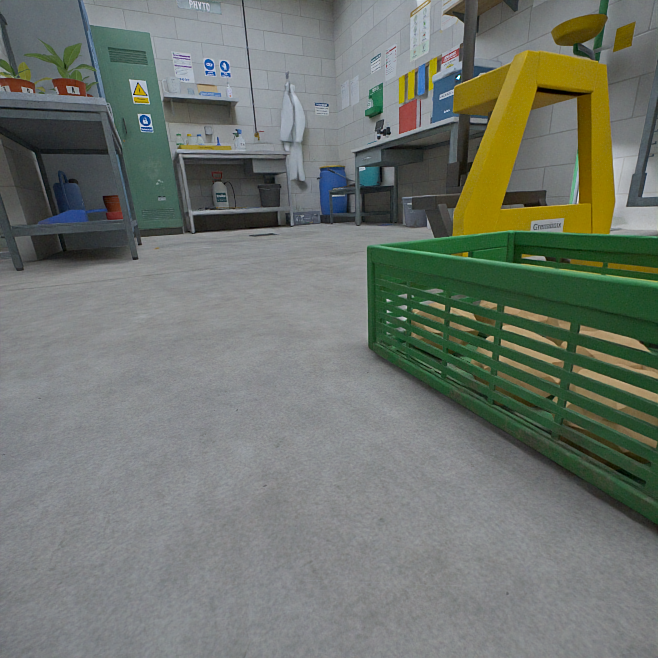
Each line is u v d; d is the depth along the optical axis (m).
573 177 2.386
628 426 0.254
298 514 0.280
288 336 0.671
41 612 0.220
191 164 4.483
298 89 4.788
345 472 0.322
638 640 0.191
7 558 0.256
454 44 3.123
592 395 0.295
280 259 1.696
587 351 0.372
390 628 0.202
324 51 4.802
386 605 0.214
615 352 0.253
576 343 0.277
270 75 4.599
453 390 0.408
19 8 2.360
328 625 0.205
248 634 0.203
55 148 2.623
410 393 0.449
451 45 3.153
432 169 3.627
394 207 4.193
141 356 0.611
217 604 0.219
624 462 0.261
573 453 0.295
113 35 3.475
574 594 0.214
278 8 4.440
